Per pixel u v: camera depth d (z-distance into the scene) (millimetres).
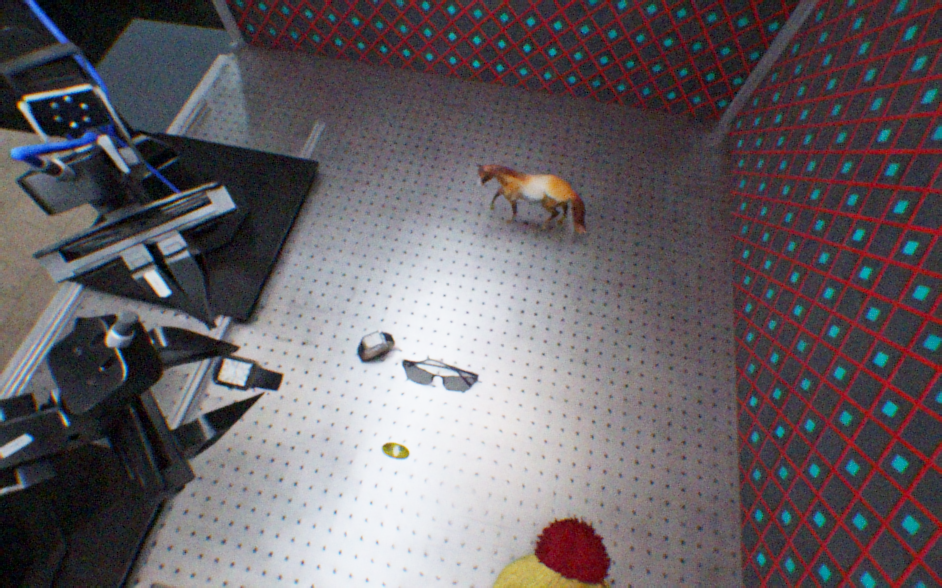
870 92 583
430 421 723
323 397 738
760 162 826
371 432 715
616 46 908
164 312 806
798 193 691
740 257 827
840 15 679
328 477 686
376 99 1030
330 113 1010
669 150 974
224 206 381
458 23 938
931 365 427
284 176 899
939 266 440
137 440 303
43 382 744
